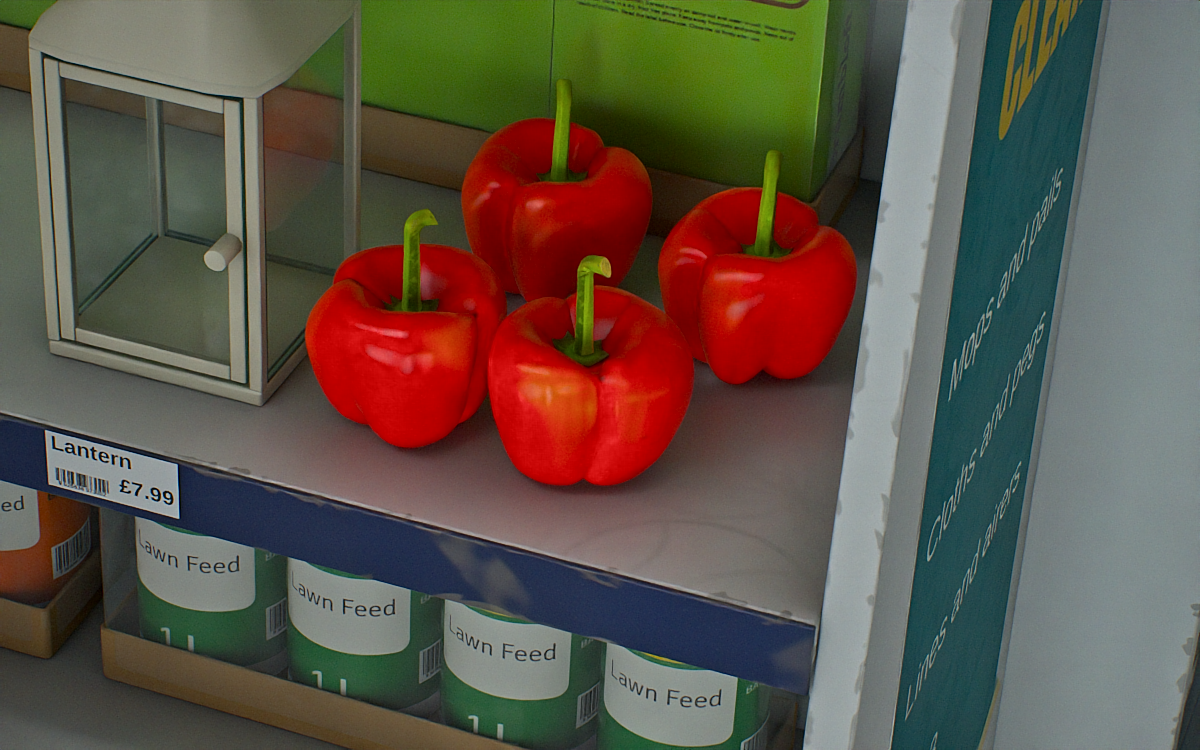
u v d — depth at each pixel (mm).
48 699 1678
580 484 1271
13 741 1649
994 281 1272
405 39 1431
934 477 1249
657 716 1567
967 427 1298
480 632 1582
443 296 1274
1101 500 1538
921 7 1080
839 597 1197
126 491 1289
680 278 1308
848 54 1405
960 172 1144
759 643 1212
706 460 1289
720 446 1297
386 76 1446
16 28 1503
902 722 1323
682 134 1405
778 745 1626
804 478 1281
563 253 1339
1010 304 1327
